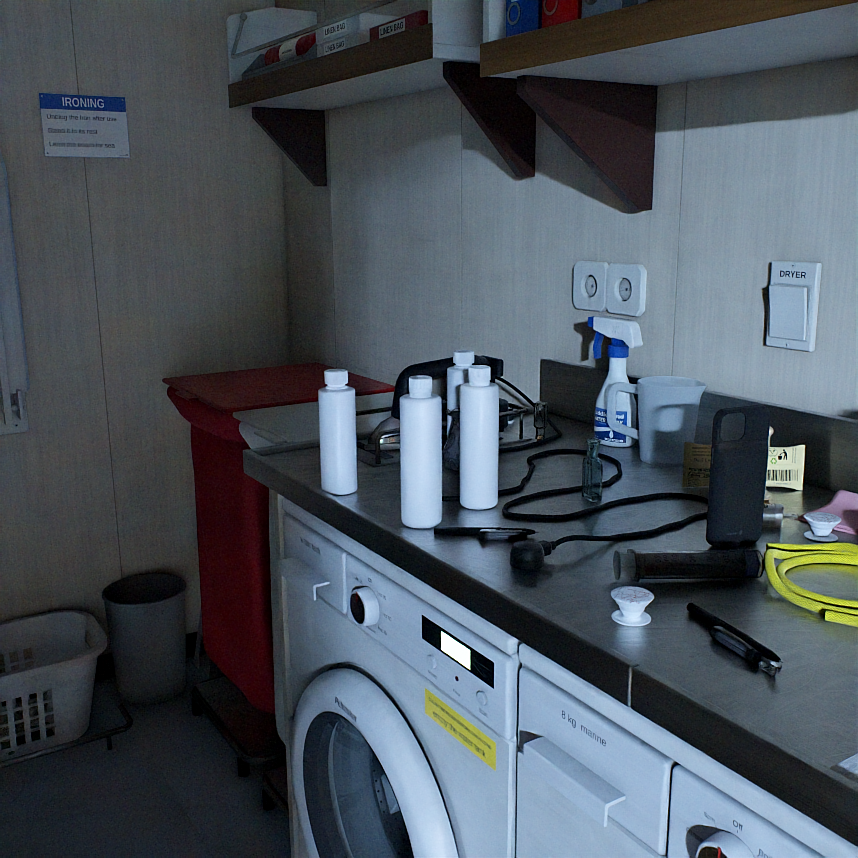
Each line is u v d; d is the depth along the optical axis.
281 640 1.563
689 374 1.488
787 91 1.275
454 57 1.581
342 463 1.258
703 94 1.394
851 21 0.958
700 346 1.462
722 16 0.979
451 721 1.133
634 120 1.453
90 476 2.541
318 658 1.456
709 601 0.922
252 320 2.705
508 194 1.815
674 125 1.448
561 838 0.974
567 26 1.175
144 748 2.326
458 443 1.302
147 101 2.436
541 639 0.866
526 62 1.249
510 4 1.283
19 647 2.468
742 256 1.373
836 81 1.213
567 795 0.904
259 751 2.199
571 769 0.912
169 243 2.536
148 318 2.544
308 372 2.381
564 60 1.189
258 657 2.170
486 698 1.051
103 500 2.573
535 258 1.772
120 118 2.407
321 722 1.400
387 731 1.209
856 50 1.142
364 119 2.241
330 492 1.269
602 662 0.797
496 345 1.913
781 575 0.959
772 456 1.266
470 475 1.191
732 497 1.049
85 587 2.592
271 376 2.329
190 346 2.621
